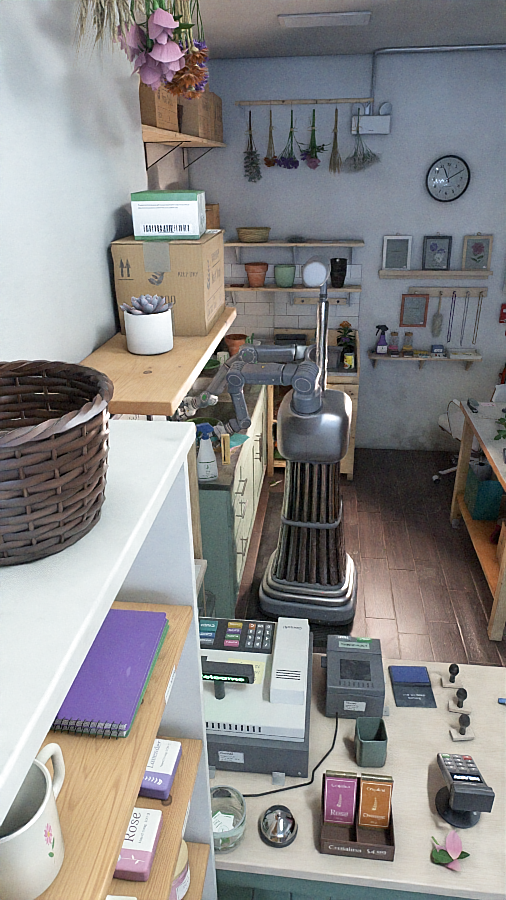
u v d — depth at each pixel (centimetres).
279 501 439.5
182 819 86.9
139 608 86.5
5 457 43.4
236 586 323.8
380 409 505.0
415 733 153.0
